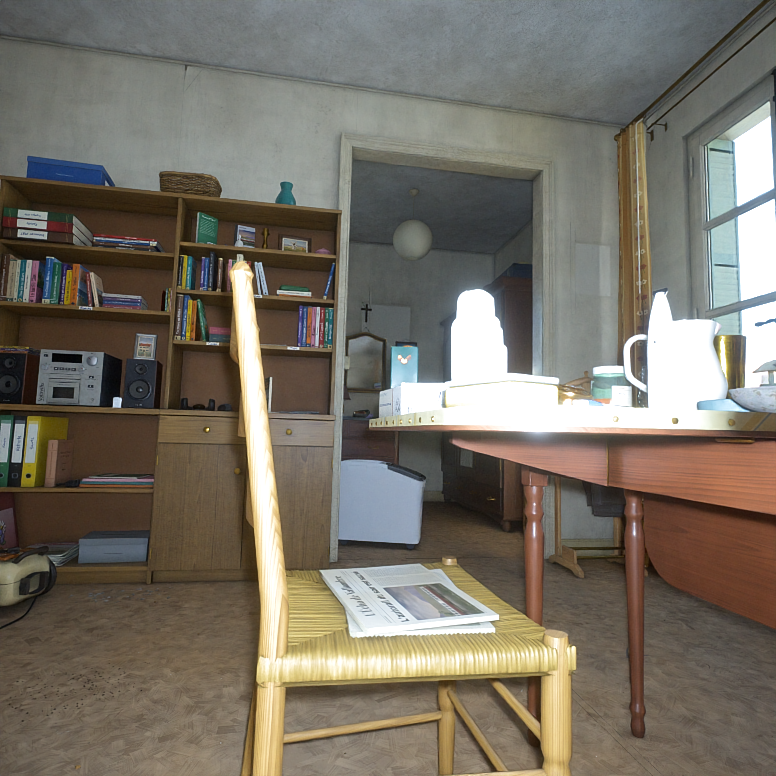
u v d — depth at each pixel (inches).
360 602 30.16
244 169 112.85
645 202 112.71
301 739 36.98
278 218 107.93
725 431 19.00
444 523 158.93
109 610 76.15
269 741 23.13
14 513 97.55
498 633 27.40
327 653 24.34
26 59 106.92
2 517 93.57
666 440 30.04
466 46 105.69
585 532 119.07
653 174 123.93
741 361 34.36
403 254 165.38
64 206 104.80
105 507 101.00
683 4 94.03
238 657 61.73
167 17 100.41
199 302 99.17
